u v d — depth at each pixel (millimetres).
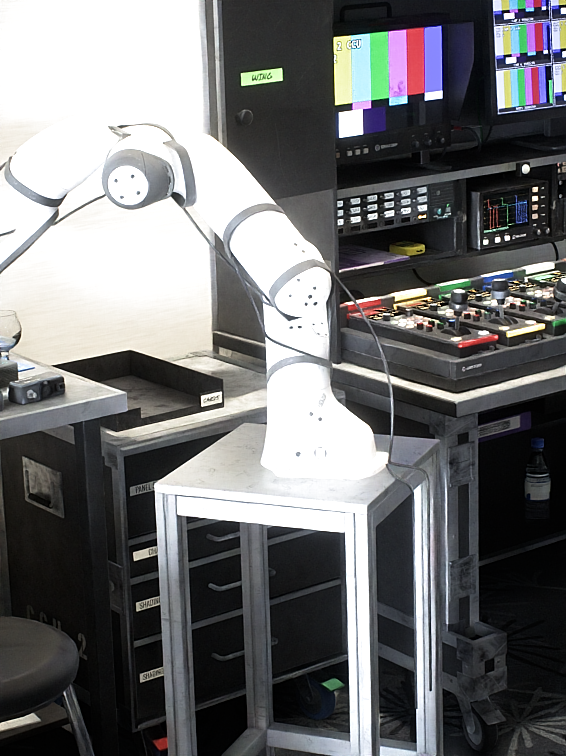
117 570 3745
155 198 3235
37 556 4008
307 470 3357
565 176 4653
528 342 3949
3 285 4078
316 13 3845
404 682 4329
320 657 4100
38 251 4114
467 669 3912
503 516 4961
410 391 3879
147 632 3808
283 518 3265
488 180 4582
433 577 3574
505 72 4532
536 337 3948
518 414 4656
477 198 4434
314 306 3251
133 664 3781
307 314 3261
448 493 3875
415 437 3919
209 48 4232
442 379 3847
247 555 3713
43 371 3580
